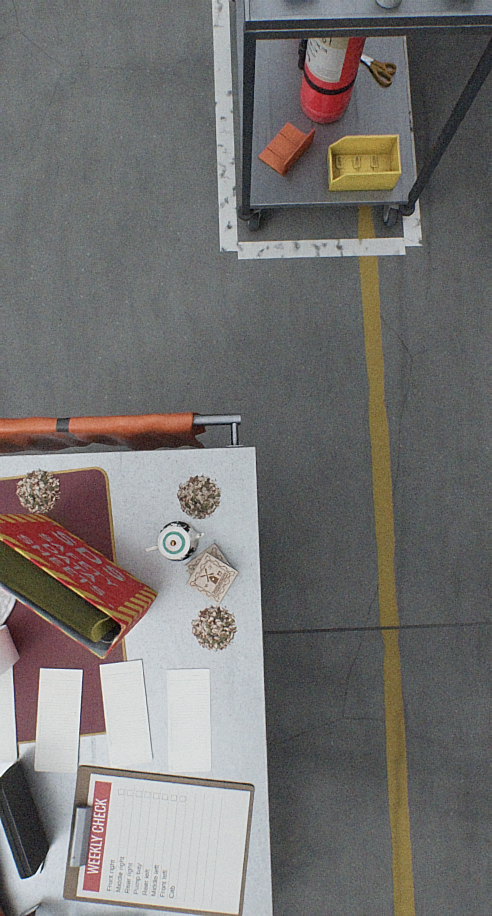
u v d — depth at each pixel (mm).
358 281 1950
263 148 1784
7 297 1942
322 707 1817
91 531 1072
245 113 1351
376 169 1772
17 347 1925
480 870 1771
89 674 1047
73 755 1031
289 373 1919
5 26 2039
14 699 1043
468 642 1837
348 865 1771
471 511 1877
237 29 1823
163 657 1053
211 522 1076
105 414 1904
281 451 1894
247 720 1042
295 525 1871
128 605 851
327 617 1844
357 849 1776
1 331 1931
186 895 1007
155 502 1079
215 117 2006
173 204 1975
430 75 2024
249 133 1424
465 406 1910
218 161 1989
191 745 1035
